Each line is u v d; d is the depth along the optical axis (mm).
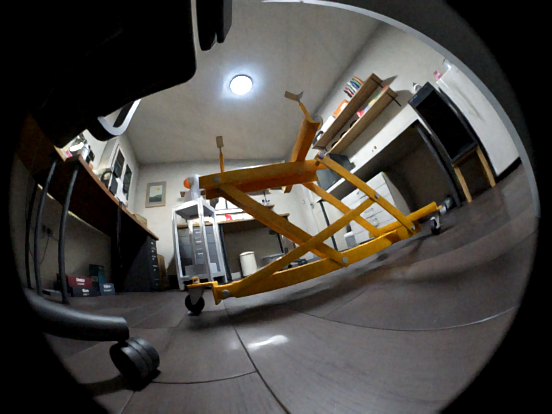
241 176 581
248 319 319
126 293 1074
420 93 729
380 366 69
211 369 116
